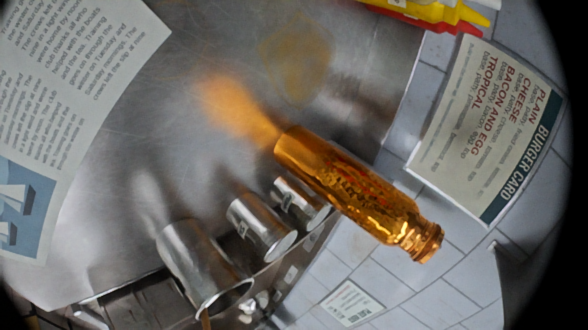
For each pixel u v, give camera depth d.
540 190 0.179
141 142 0.177
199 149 0.232
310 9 0.231
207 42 0.174
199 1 0.147
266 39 0.216
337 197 0.267
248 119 0.262
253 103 0.254
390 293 0.510
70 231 0.150
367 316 0.593
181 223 0.259
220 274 0.212
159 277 0.294
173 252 0.228
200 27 0.161
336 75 0.350
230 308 0.716
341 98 0.405
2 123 0.066
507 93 0.215
